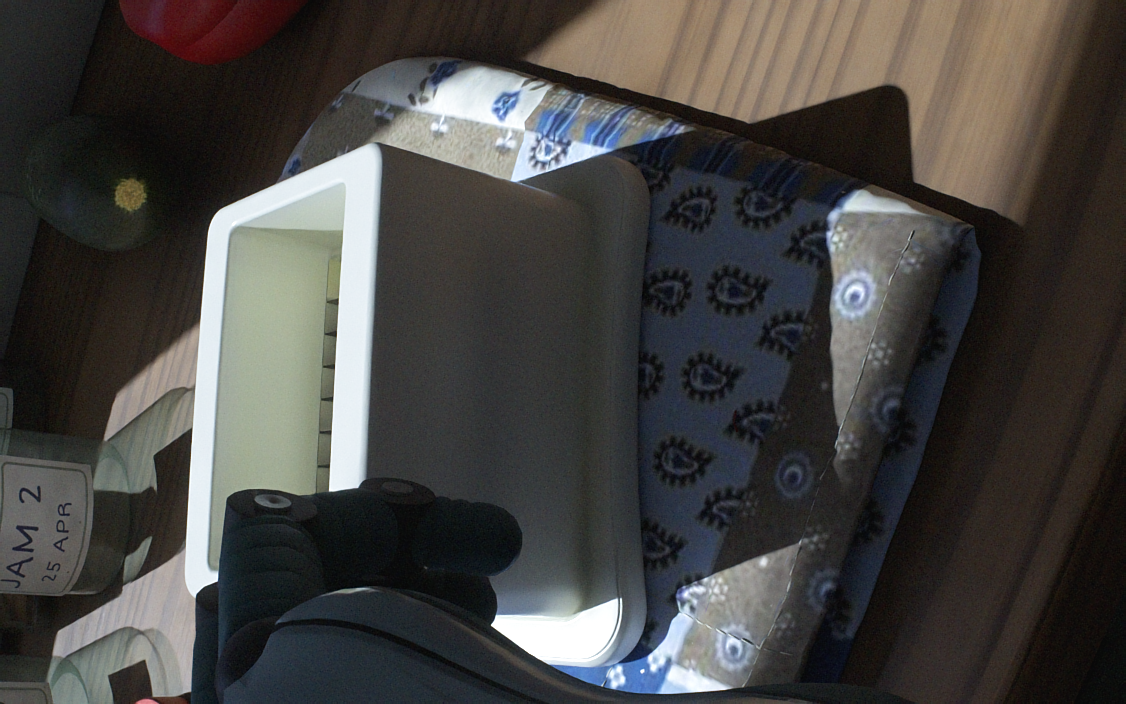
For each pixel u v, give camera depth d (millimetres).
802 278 266
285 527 159
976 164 255
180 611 478
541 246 287
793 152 291
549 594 277
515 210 282
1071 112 239
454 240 269
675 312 290
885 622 256
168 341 515
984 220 252
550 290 287
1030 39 248
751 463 269
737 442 273
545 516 279
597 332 294
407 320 258
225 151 502
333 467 255
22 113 630
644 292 299
